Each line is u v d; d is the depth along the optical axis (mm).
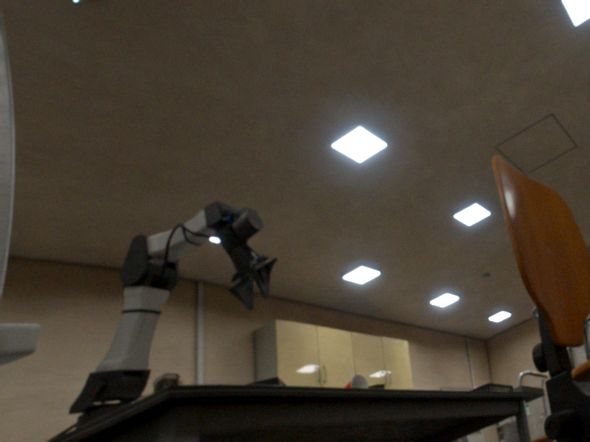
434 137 4014
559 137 4544
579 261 1295
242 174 3695
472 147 4276
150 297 1503
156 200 3690
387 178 4282
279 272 5044
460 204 5007
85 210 3646
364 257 5326
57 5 2564
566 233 1305
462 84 3612
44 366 3853
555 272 1179
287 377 4937
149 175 3476
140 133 3177
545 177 5066
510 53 3501
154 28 2664
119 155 3292
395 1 2886
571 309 1179
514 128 4230
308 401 1619
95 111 3015
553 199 1333
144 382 1484
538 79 3811
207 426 1326
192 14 2632
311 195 4156
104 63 2790
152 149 3296
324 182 4067
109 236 3913
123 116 3061
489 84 3696
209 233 1530
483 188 4883
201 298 4689
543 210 1262
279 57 2959
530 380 8964
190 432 1279
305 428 1921
